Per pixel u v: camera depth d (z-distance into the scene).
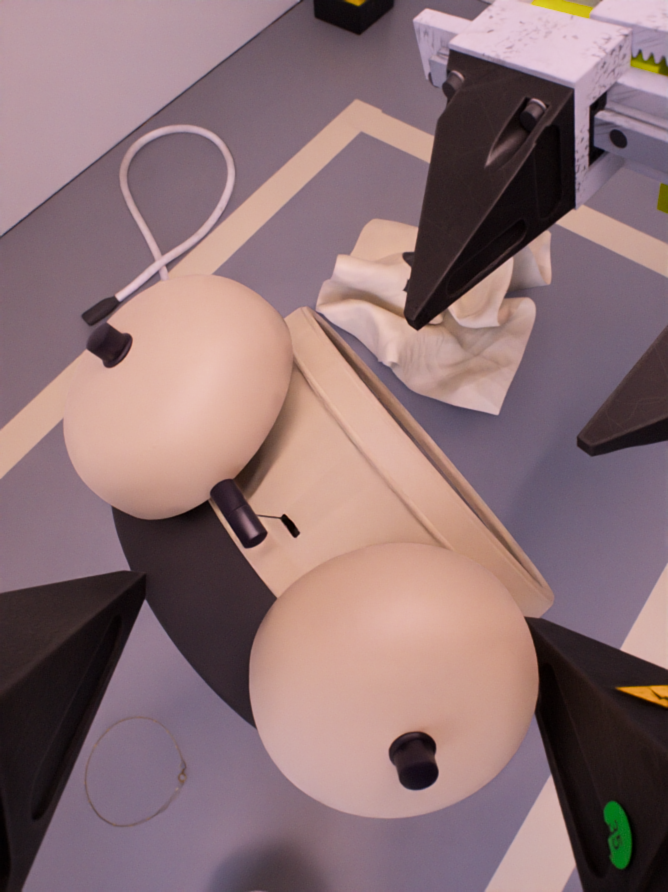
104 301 0.519
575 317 0.496
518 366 0.479
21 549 0.438
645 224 0.534
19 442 0.476
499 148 0.151
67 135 0.573
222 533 0.104
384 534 0.102
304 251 0.544
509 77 0.150
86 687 0.082
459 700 0.080
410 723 0.080
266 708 0.084
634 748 0.066
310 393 0.109
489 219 0.150
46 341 0.518
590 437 0.126
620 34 0.140
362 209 0.562
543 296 0.507
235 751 0.373
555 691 0.090
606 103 0.152
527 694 0.085
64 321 0.526
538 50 0.148
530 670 0.085
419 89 0.631
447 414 0.465
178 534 0.108
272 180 0.585
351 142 0.602
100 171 0.606
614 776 0.069
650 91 0.143
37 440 0.476
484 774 0.086
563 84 0.142
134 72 0.592
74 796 0.367
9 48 0.489
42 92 0.531
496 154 0.151
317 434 0.106
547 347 0.485
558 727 0.087
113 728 0.383
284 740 0.083
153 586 0.107
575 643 0.093
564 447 0.447
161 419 0.087
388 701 0.079
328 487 0.104
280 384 0.094
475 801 0.354
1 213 0.563
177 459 0.088
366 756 0.081
